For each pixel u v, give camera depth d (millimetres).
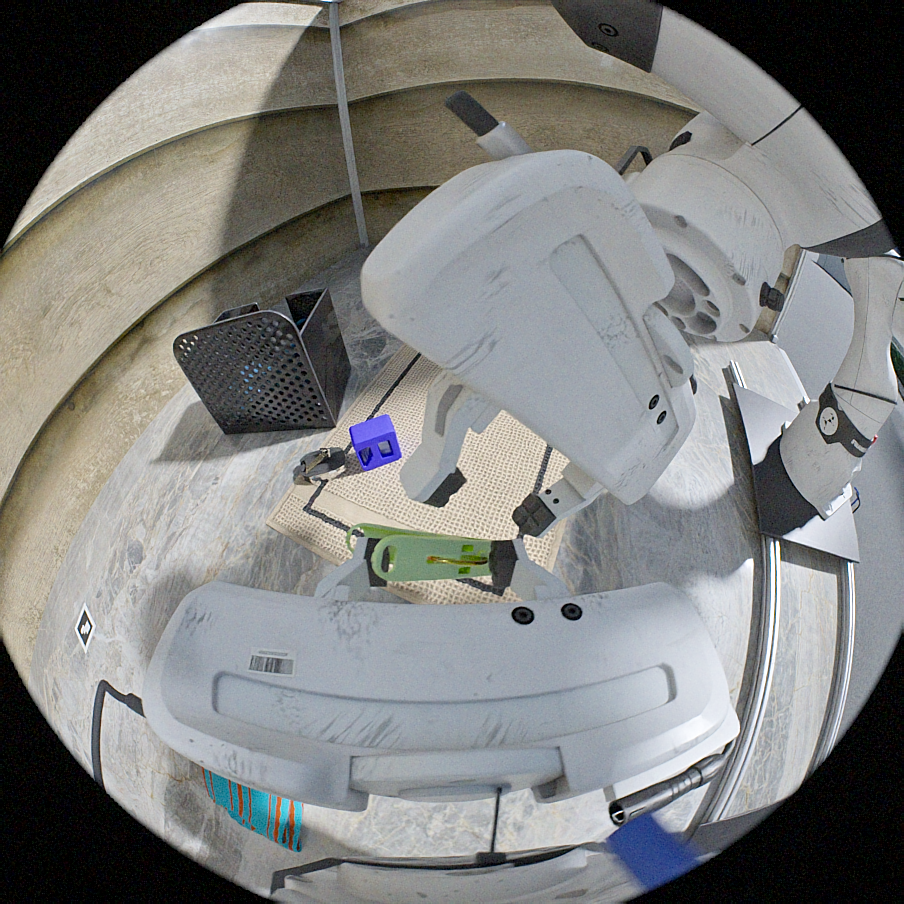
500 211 60
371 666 83
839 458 223
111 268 303
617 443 138
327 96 509
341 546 338
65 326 251
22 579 170
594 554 318
